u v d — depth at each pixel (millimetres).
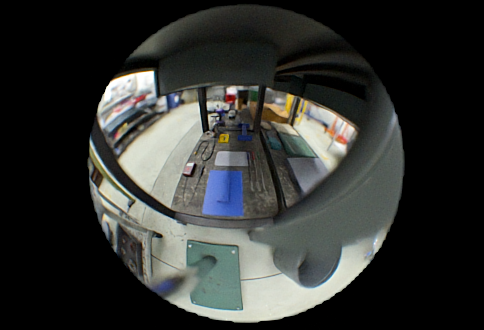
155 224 361
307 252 54
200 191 503
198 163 655
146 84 941
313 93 361
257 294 143
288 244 94
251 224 405
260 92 706
